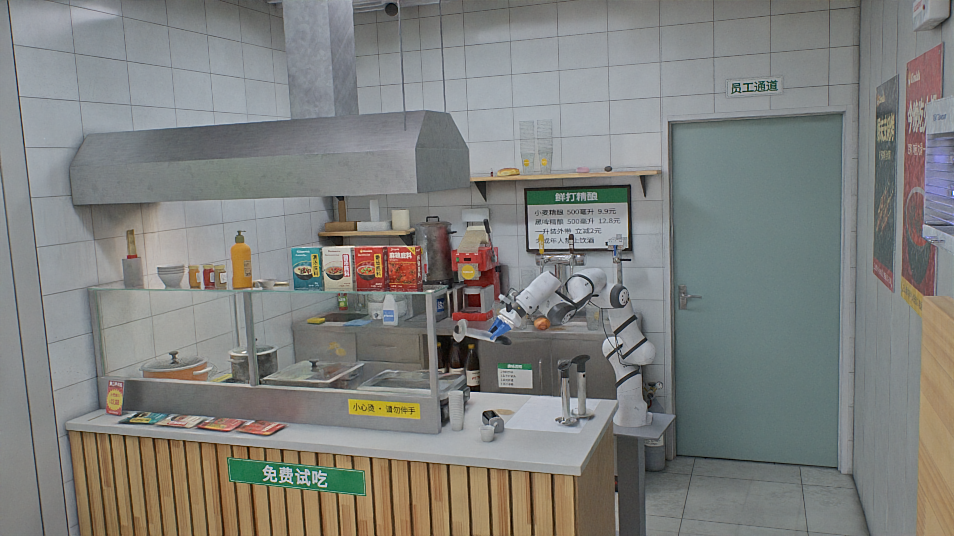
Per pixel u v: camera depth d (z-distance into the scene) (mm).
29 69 3198
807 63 4370
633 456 3592
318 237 5287
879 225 3509
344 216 5332
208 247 4235
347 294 5496
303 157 2981
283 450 3009
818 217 4527
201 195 3156
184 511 3210
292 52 3117
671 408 4874
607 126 4776
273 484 3044
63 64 3354
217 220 4305
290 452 2999
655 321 4836
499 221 5082
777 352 4699
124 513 3319
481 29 4954
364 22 5209
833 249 4523
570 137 4859
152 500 3258
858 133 4325
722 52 4507
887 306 3327
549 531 2690
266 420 3233
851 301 4456
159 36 3889
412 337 4719
